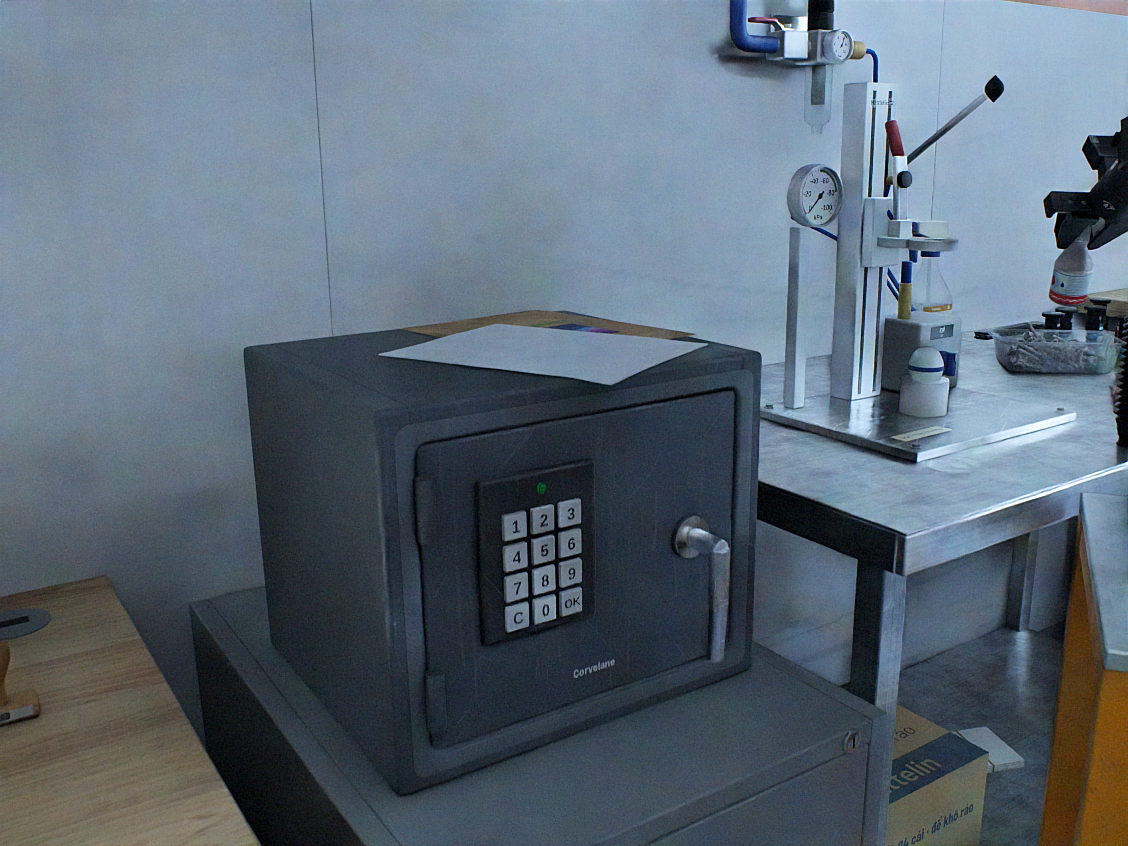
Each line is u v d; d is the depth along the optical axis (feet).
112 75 3.637
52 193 3.608
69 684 3.124
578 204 4.807
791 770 2.886
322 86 4.052
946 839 4.831
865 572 3.377
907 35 5.766
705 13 4.982
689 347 3.148
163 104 3.749
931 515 3.307
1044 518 3.573
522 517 2.687
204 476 4.107
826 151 5.600
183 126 3.802
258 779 3.397
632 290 5.075
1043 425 4.276
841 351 4.653
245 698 3.373
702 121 5.102
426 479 2.524
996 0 6.121
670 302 5.219
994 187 6.454
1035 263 6.850
